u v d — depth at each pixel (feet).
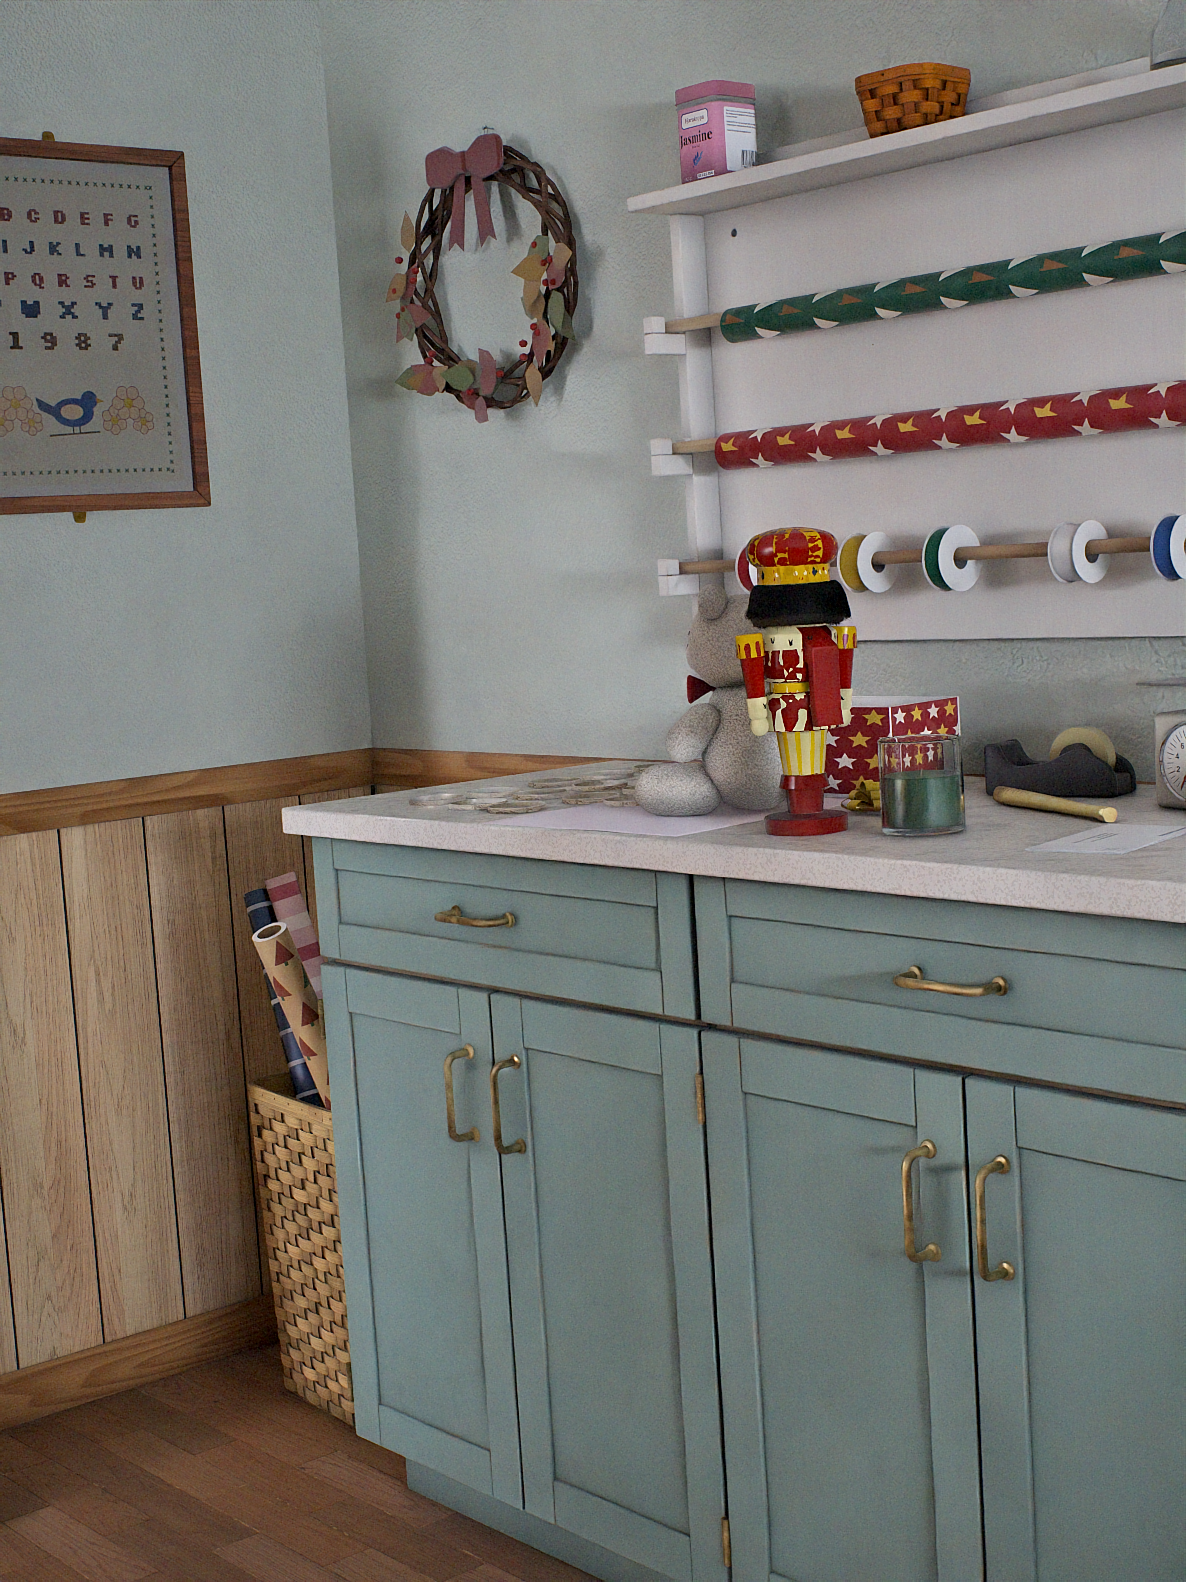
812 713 6.995
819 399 8.804
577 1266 7.934
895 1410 6.815
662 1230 7.555
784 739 7.099
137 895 10.732
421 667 11.194
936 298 7.947
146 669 10.716
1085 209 7.752
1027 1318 6.372
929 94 7.853
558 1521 8.164
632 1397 7.783
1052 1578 6.411
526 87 10.078
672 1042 7.375
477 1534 8.907
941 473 8.378
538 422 10.284
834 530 8.824
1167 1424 6.037
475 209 10.177
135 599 10.663
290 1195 10.248
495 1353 8.342
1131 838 6.503
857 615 8.783
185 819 10.889
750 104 8.738
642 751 9.999
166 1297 10.919
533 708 10.553
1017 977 6.257
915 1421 6.756
